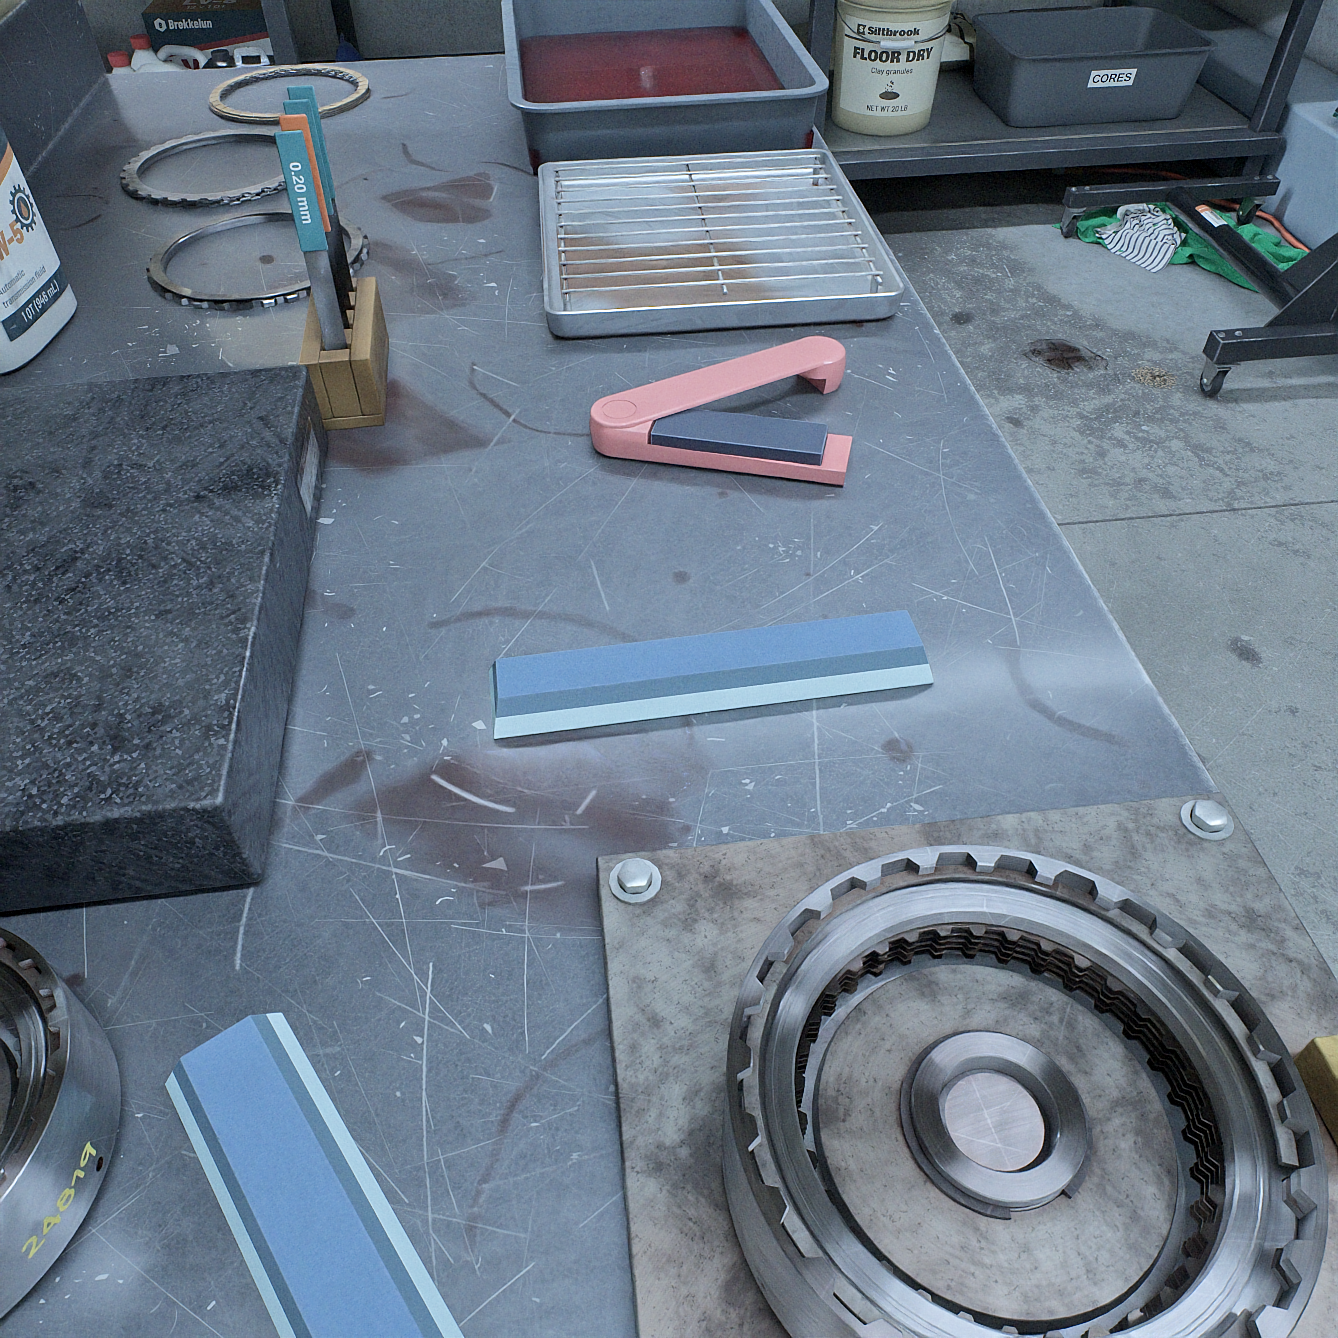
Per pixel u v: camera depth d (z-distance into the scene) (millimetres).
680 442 597
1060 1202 285
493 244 816
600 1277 318
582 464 611
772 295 744
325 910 408
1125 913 322
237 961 393
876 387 665
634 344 707
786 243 802
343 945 397
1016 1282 272
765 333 715
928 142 2782
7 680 419
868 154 2737
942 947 336
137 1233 329
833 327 719
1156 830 412
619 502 586
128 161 945
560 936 399
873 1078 309
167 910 409
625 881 391
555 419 645
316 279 598
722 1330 296
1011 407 2259
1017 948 335
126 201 883
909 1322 250
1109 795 441
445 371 686
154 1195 336
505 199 876
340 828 435
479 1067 364
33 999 340
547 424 641
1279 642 1755
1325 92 2832
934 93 2820
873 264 765
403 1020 376
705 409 650
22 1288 310
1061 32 3005
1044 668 493
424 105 1036
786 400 656
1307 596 1832
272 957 394
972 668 493
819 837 411
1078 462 2117
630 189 877
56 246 824
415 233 832
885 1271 258
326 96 1058
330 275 598
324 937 400
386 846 428
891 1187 288
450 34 3372
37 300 697
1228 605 1819
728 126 889
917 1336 249
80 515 493
